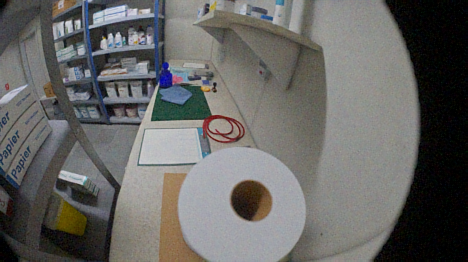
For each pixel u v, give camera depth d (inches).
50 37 5.27
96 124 76.98
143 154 21.93
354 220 3.64
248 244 4.17
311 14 8.67
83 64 58.04
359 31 3.51
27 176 4.86
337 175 7.56
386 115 2.66
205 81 47.01
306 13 9.36
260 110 24.16
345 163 6.88
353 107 6.34
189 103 35.38
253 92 26.84
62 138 9.15
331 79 8.68
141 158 21.26
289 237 4.06
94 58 65.25
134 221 13.46
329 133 9.34
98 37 57.45
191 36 64.74
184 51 70.04
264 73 20.75
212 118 30.64
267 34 11.64
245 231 4.69
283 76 14.88
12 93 4.46
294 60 13.37
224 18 8.38
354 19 3.40
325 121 9.93
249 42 12.38
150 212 14.84
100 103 67.02
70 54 47.47
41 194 4.96
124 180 17.89
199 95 39.17
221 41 48.20
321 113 10.49
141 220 13.76
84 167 51.96
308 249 7.27
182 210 5.48
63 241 8.62
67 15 35.97
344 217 4.97
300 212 5.03
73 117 10.58
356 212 3.85
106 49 50.76
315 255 5.77
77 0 37.05
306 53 11.59
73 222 10.23
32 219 2.83
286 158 16.18
